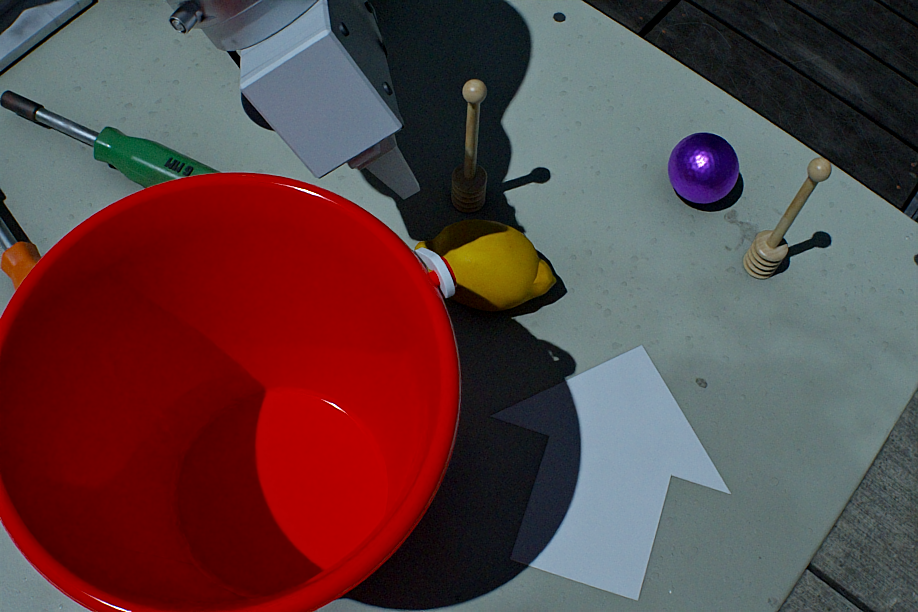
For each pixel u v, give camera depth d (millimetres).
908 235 571
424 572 468
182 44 606
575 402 511
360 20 415
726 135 596
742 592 471
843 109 1704
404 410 410
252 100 359
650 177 579
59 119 554
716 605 468
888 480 1395
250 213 379
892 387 526
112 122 576
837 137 1674
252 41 372
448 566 470
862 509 1373
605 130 592
